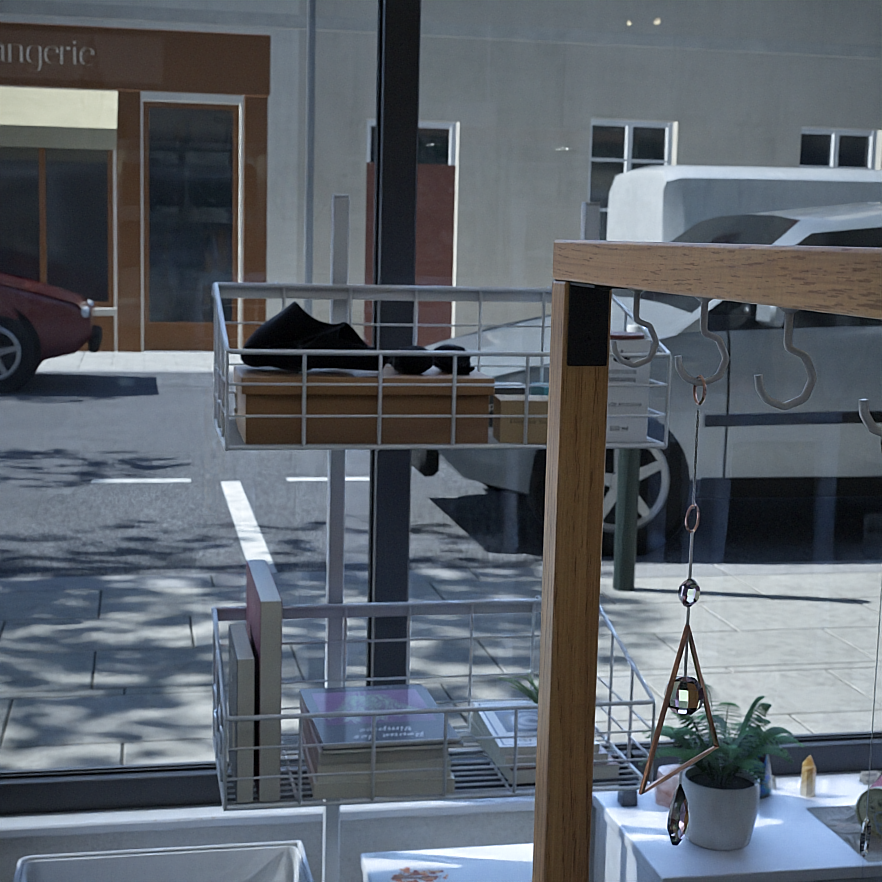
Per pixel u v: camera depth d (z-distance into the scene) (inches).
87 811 100.68
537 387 90.79
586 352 31.80
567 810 33.26
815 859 94.82
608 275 28.67
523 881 92.57
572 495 32.27
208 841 101.17
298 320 79.77
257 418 79.30
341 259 90.82
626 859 98.70
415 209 99.56
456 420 81.46
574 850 33.43
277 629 80.92
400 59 98.00
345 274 91.00
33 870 91.81
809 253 20.11
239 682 80.89
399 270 99.91
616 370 83.17
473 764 105.87
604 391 32.08
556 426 32.26
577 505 32.32
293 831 102.26
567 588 32.54
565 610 32.60
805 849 96.35
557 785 33.13
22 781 100.03
